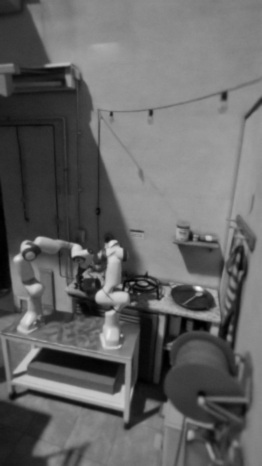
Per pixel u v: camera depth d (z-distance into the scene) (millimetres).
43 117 2346
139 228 2392
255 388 935
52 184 2547
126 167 2272
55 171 2432
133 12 1927
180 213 2237
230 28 1775
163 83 1996
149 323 2057
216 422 1042
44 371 1961
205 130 1997
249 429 955
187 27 1849
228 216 2121
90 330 1915
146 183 2256
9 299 3473
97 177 2381
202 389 1019
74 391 1893
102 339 1809
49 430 1814
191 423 1380
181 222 2256
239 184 1854
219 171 2048
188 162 2102
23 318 1905
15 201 2743
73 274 2769
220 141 1986
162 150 2138
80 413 1943
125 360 1668
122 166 2280
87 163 2373
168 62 1946
